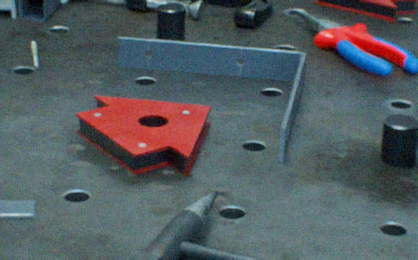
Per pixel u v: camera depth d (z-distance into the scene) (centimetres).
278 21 108.1
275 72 94.6
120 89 92.3
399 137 79.8
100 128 81.8
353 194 76.9
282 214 74.2
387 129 80.2
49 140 83.3
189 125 82.6
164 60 95.9
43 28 104.8
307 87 93.6
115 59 98.2
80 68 96.2
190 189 77.0
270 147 83.2
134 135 80.9
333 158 81.7
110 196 75.8
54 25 105.6
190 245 67.1
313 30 106.2
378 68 95.0
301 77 90.7
